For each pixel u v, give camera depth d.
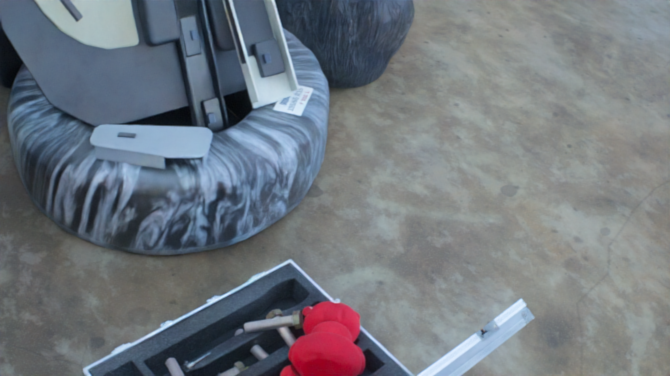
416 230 1.480
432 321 1.316
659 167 1.734
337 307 1.152
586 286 1.418
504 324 0.888
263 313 1.275
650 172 1.714
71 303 1.246
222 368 1.166
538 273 1.430
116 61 1.327
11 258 1.298
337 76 1.746
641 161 1.742
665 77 2.066
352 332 1.152
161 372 1.160
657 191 1.664
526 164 1.675
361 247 1.429
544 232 1.517
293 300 1.304
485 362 1.261
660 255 1.505
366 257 1.412
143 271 1.321
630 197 1.635
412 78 1.873
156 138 1.249
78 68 1.291
